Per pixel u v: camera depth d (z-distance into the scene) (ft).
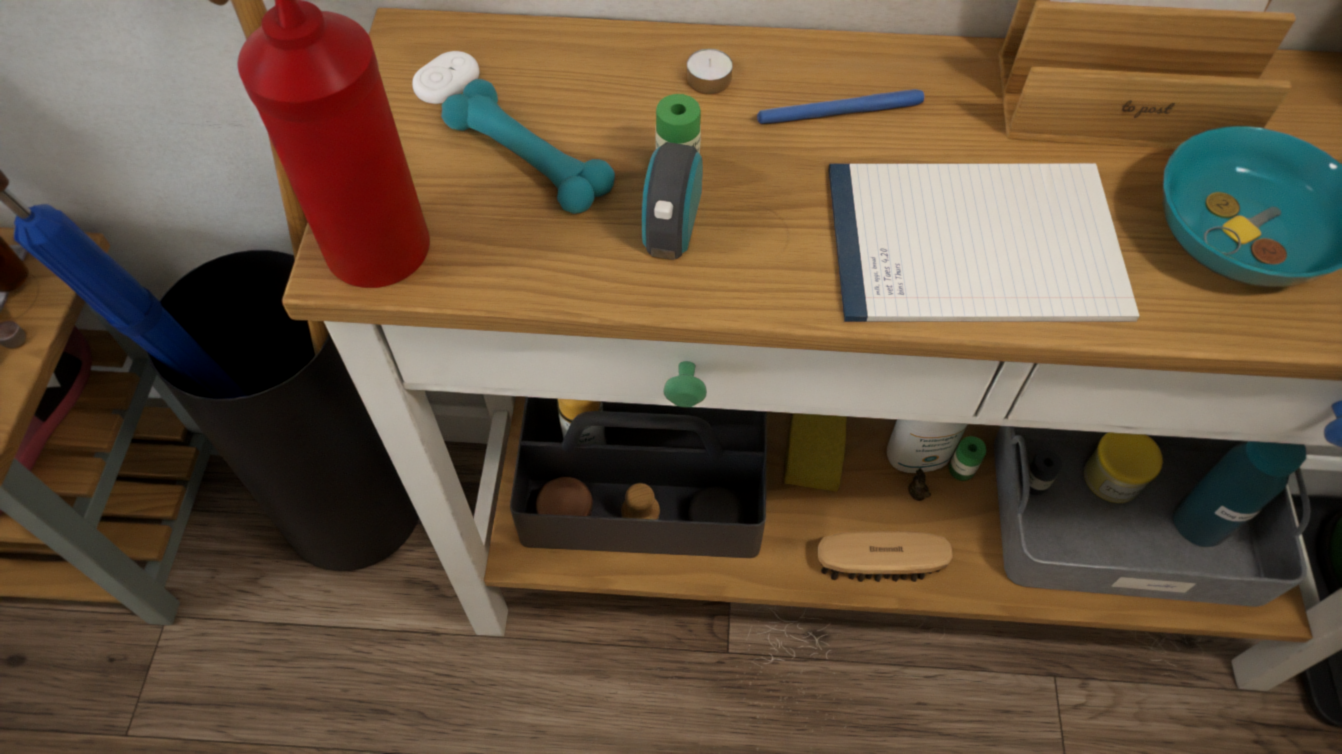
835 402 2.847
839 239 2.595
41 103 3.531
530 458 4.267
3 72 3.424
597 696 4.626
